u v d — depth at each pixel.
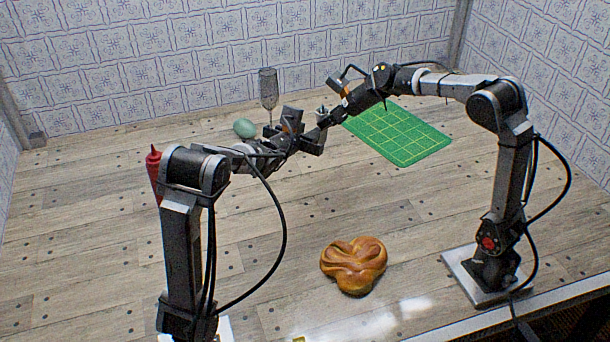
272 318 0.984
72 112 1.430
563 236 1.136
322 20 1.500
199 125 1.503
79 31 1.288
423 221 1.181
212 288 0.735
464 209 1.209
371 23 1.563
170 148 0.714
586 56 1.211
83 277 1.069
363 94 1.053
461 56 1.720
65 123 1.445
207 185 0.686
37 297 1.030
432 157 1.367
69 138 1.463
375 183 1.288
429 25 1.641
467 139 1.428
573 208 1.206
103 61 1.362
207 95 1.540
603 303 1.269
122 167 1.355
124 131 1.486
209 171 0.684
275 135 1.017
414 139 1.427
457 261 1.065
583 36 1.206
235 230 1.168
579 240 1.126
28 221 1.201
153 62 1.411
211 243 0.674
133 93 1.454
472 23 1.619
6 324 0.981
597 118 1.221
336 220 1.188
